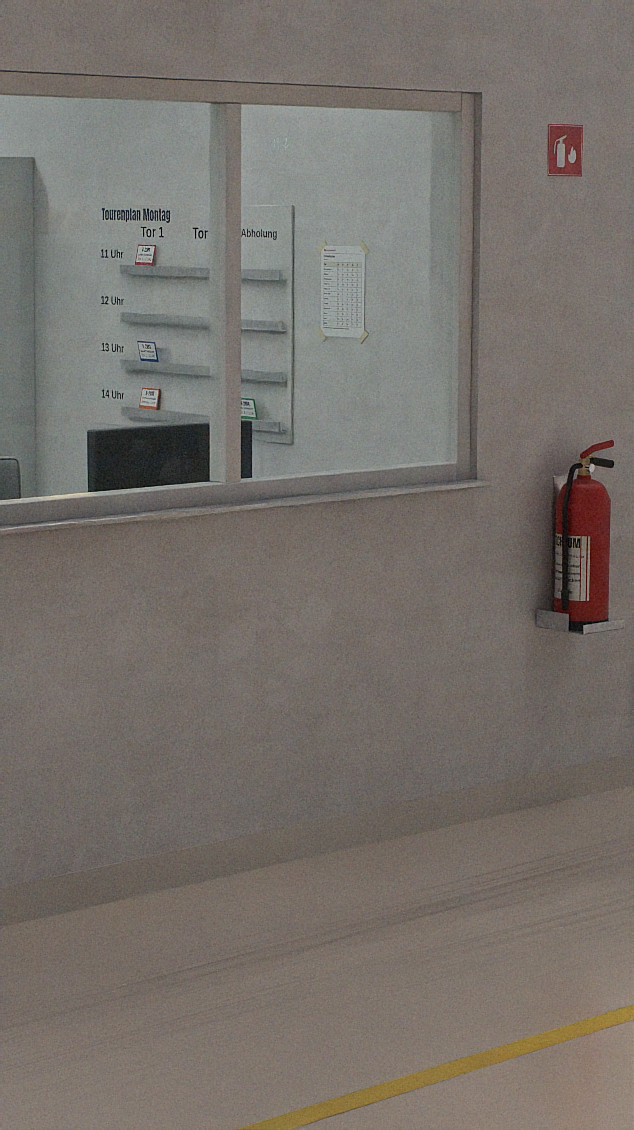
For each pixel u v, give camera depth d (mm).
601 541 7530
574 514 7509
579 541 7515
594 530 7513
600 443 7598
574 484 7529
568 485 7510
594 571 7531
